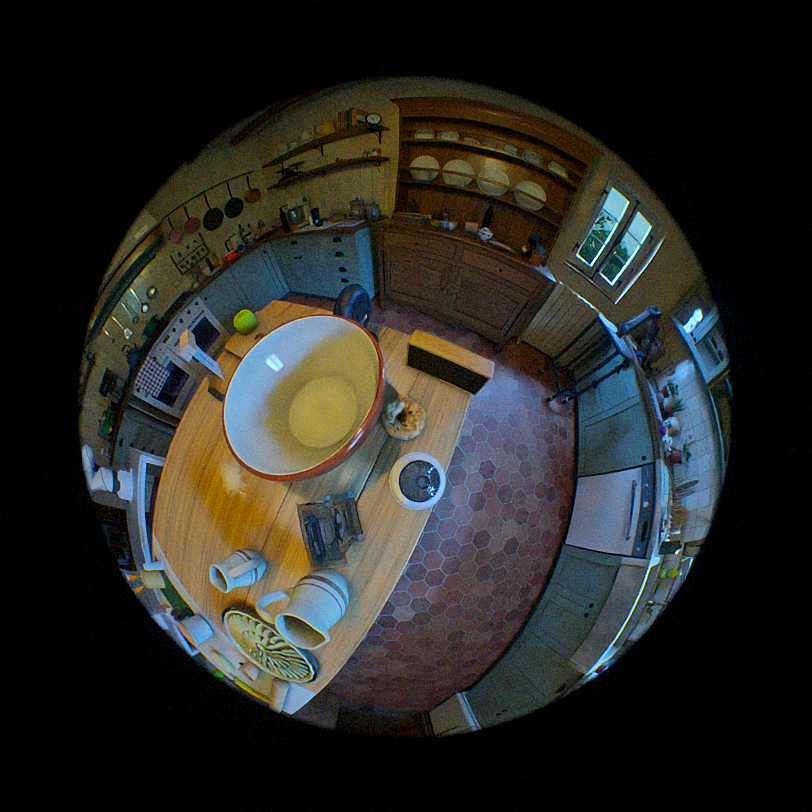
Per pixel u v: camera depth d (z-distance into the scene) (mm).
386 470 303
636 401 626
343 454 180
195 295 674
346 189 889
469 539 970
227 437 171
